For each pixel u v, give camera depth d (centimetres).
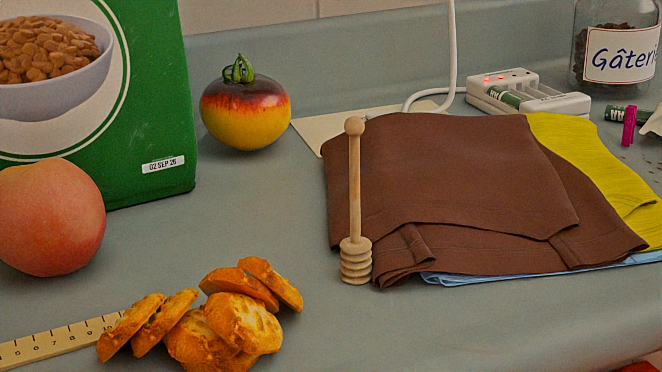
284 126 69.9
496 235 54.8
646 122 70.4
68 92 56.4
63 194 50.1
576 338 46.5
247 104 67.3
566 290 50.3
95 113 58.0
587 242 53.8
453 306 49.1
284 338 46.7
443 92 84.5
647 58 79.6
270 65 78.9
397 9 83.1
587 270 52.0
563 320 47.2
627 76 79.6
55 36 54.7
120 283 52.7
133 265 54.8
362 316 48.4
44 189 49.6
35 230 49.4
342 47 81.1
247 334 42.5
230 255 55.6
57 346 46.2
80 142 58.3
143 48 58.3
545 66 90.9
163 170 62.5
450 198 57.3
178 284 52.4
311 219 60.0
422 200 56.8
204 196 64.2
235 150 72.6
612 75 79.7
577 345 46.5
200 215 61.2
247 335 42.4
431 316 48.2
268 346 43.2
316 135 74.8
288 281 47.2
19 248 49.8
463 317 48.0
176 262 54.9
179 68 60.6
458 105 81.4
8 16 52.9
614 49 78.6
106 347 42.8
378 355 44.9
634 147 70.3
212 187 65.6
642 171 65.7
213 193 64.6
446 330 46.9
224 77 69.5
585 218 56.3
